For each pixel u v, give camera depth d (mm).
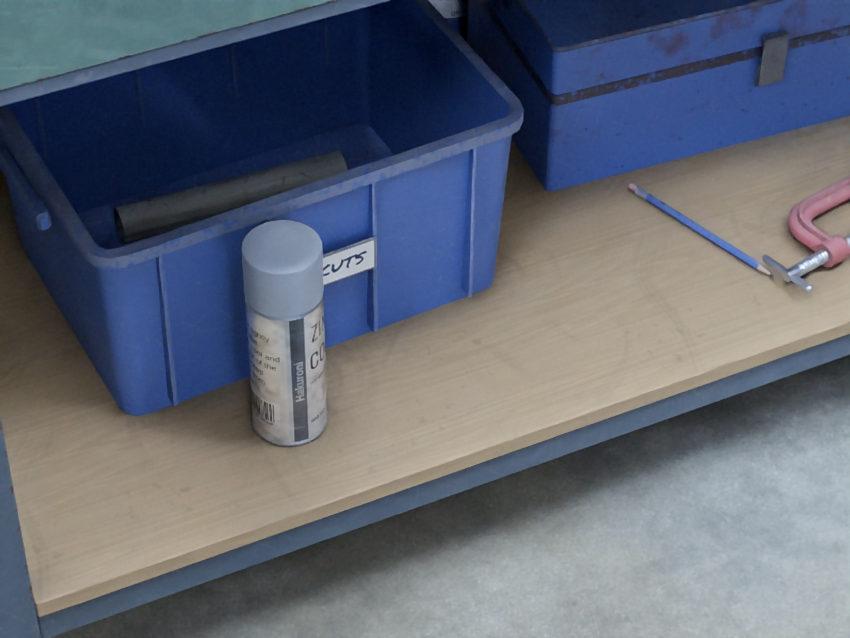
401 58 2034
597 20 2000
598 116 2044
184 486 1814
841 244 1999
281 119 2104
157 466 1830
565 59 1979
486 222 1925
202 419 1869
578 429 1898
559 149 2054
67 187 2026
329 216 1819
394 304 1939
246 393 1892
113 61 1424
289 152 2119
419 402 1886
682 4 2019
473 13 2157
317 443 1850
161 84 2008
